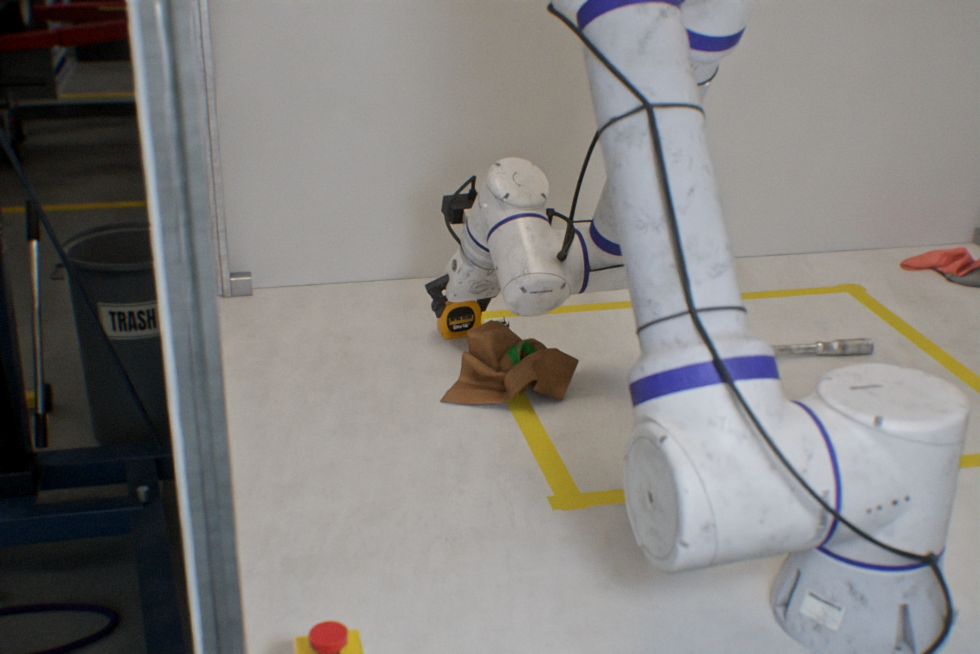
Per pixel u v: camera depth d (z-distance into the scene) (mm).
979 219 2656
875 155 2543
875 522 1285
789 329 2216
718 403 1238
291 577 1487
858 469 1258
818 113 2479
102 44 8360
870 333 2204
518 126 2355
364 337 2158
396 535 1575
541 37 2298
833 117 2489
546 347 1994
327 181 2317
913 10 2436
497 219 1872
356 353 2095
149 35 914
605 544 1562
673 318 1280
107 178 5817
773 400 1263
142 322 3220
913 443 1258
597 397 1951
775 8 2374
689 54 1365
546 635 1389
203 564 1097
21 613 2703
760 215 2540
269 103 2238
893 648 1335
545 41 2303
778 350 2089
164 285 991
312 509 1631
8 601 2743
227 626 1138
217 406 1041
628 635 1391
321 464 1742
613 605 1443
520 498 1663
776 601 1419
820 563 1355
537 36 2296
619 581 1488
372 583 1478
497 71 2305
